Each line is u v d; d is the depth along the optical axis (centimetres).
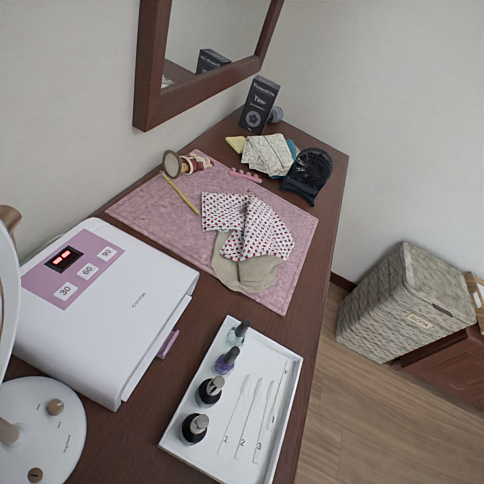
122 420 34.8
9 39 26.1
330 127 119.3
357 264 160.0
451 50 90.7
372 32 95.3
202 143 84.6
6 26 25.0
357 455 112.7
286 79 113.6
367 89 106.3
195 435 32.9
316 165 76.0
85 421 32.4
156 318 35.5
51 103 34.8
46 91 33.3
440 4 84.3
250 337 47.9
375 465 112.3
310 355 50.1
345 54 101.9
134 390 37.4
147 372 39.4
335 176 101.8
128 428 34.5
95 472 30.7
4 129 30.7
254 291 53.9
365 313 128.6
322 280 63.8
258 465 36.3
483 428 141.6
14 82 29.1
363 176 127.6
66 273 35.2
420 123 107.3
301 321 54.3
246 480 34.8
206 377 41.3
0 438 23.9
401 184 124.0
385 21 92.2
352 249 154.7
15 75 28.8
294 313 55.0
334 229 79.1
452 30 87.3
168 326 43.9
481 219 121.4
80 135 42.2
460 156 109.4
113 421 34.4
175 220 59.6
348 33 97.7
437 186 119.4
